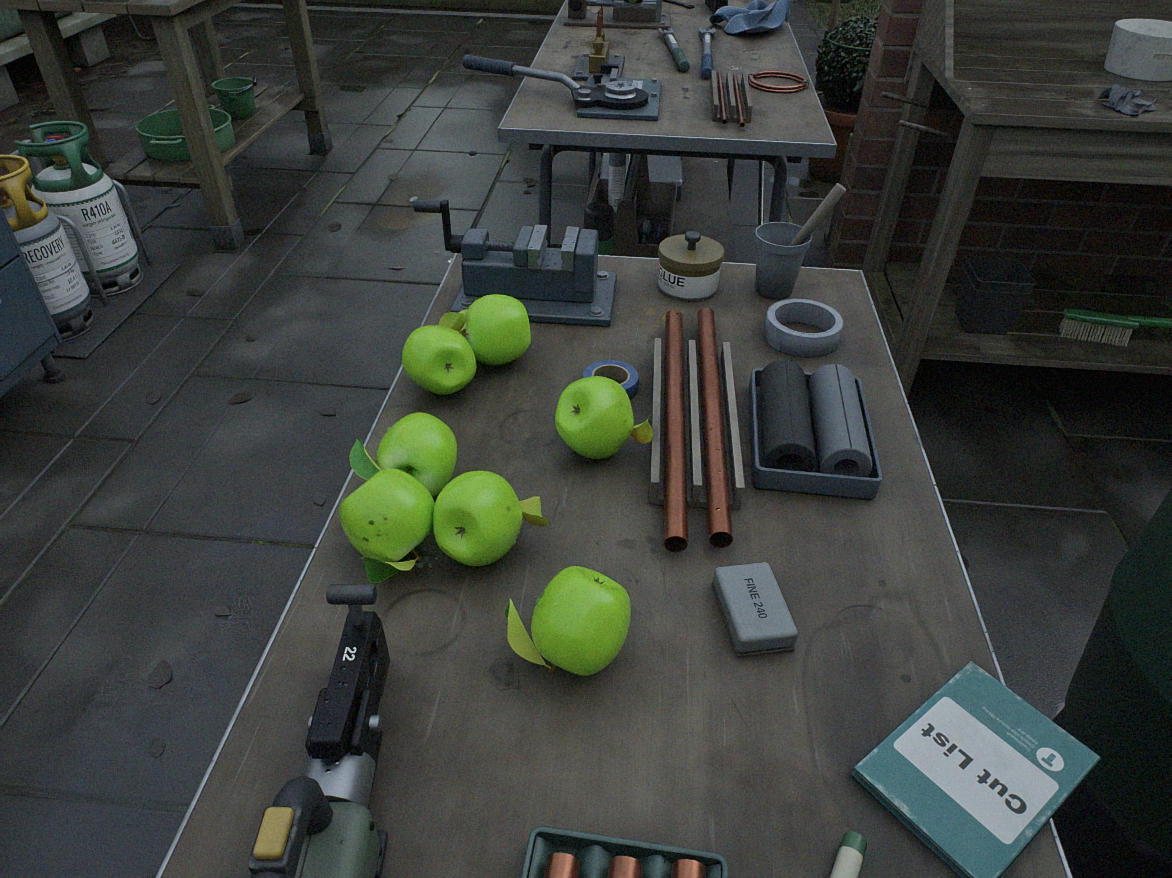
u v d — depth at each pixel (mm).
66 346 2438
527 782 588
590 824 566
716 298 1131
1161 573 938
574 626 605
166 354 2428
